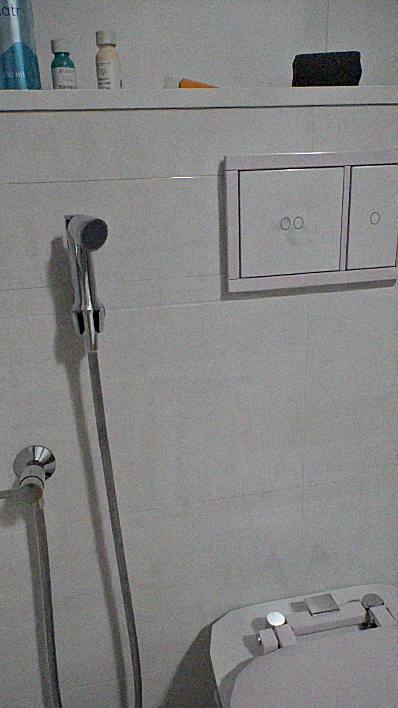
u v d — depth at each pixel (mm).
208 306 702
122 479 754
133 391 717
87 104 598
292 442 792
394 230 702
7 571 762
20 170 608
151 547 798
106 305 674
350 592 883
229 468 784
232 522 814
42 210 626
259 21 793
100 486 750
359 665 700
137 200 643
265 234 669
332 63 718
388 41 838
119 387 711
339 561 880
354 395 788
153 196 646
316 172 658
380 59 844
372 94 657
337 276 707
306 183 660
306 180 659
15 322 658
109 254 656
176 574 822
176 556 812
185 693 900
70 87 691
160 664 870
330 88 645
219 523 810
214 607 857
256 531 828
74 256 594
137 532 785
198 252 677
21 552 757
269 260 680
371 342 767
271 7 791
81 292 605
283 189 656
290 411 775
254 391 753
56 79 687
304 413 780
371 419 807
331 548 868
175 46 781
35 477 662
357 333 758
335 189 669
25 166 608
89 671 845
